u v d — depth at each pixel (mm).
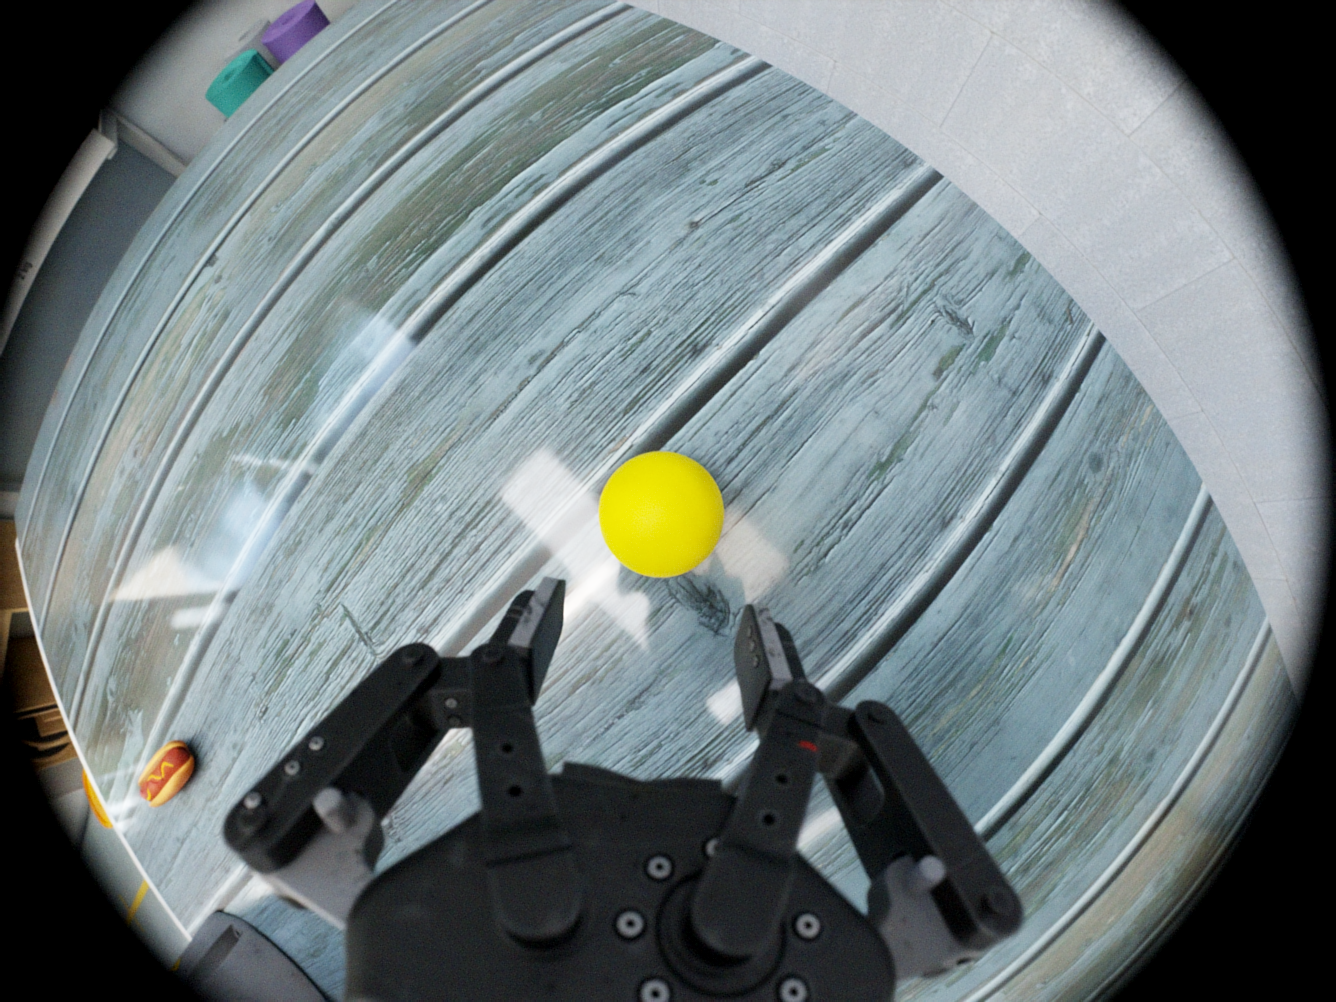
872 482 246
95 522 313
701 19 274
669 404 260
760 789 64
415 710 85
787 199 265
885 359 251
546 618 112
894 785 69
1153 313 188
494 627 258
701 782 71
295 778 52
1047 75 139
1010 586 233
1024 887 208
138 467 307
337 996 243
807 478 250
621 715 248
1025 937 201
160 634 288
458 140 295
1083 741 216
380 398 278
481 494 265
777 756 71
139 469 307
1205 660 205
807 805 61
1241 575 206
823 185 264
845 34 210
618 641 251
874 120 262
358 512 273
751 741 240
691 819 63
